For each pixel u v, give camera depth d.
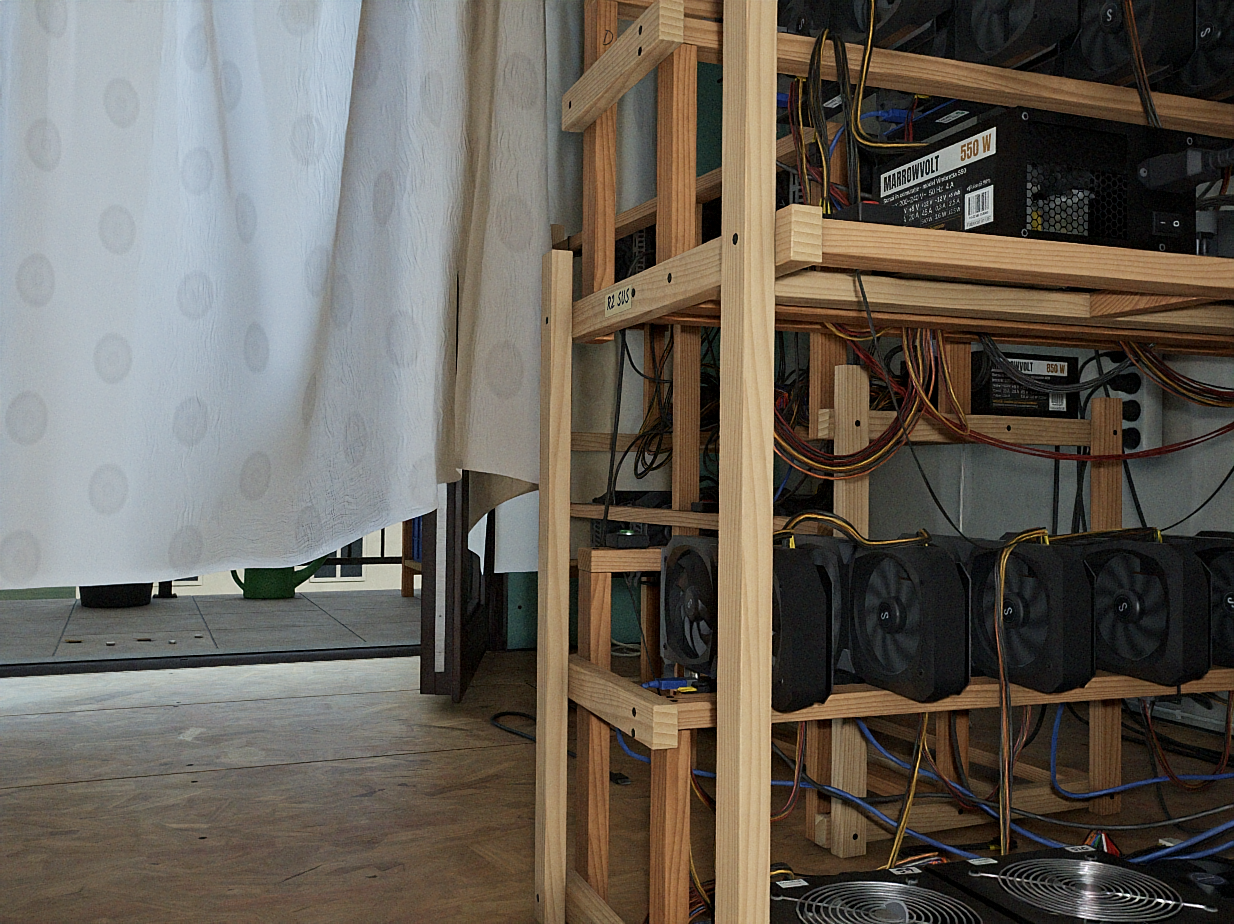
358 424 1.839
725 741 0.661
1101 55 1.016
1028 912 0.737
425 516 1.922
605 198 1.024
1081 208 0.733
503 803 1.379
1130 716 1.746
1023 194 0.717
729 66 0.670
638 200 2.440
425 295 1.797
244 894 1.073
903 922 0.716
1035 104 0.989
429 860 1.173
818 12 0.995
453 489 1.918
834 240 0.658
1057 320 0.924
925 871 0.812
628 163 2.401
